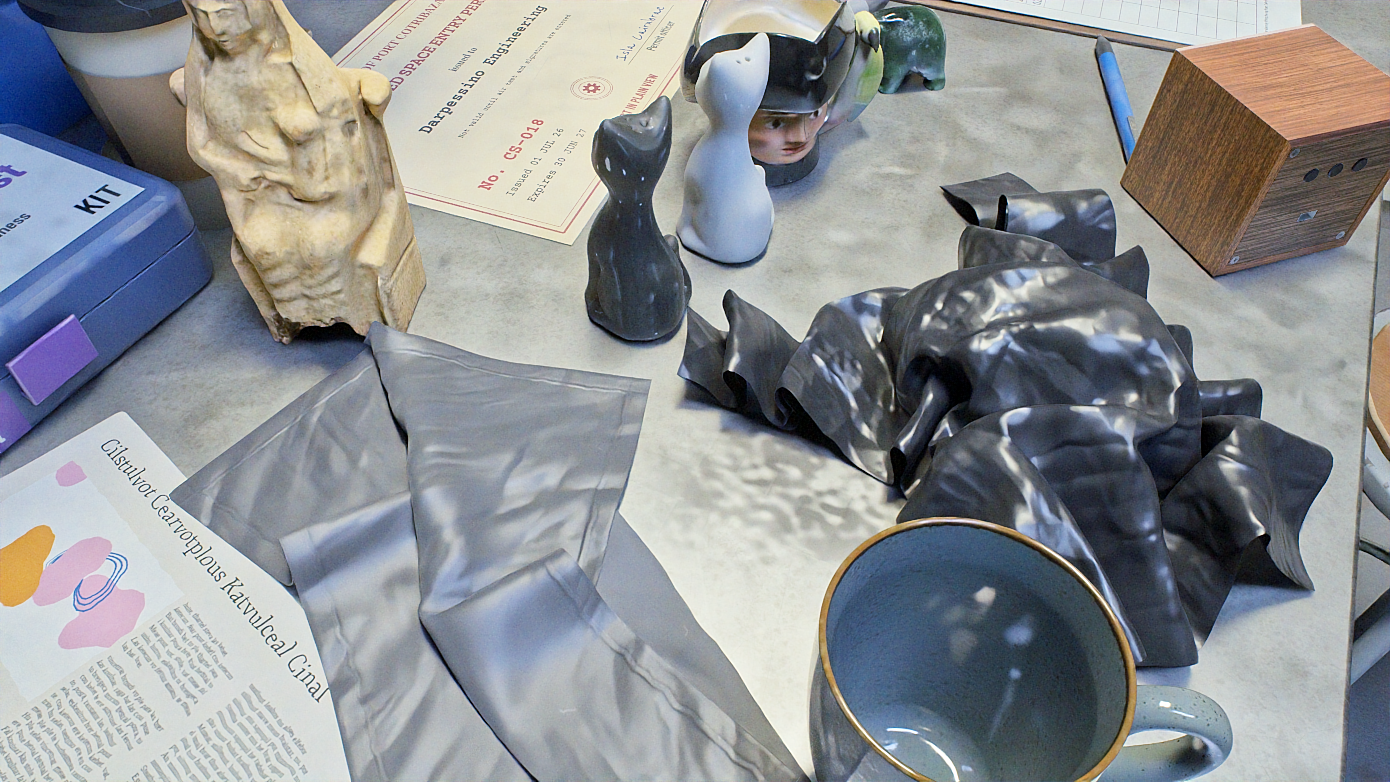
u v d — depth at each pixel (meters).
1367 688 1.342
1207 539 0.373
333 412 0.455
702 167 0.496
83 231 0.449
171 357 0.477
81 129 0.595
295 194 0.418
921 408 0.412
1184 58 0.508
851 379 0.456
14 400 0.431
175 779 0.347
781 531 0.417
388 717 0.362
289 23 0.392
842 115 0.587
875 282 0.518
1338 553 0.414
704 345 0.465
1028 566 0.296
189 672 0.373
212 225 0.536
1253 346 0.491
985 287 0.423
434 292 0.509
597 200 0.558
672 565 0.406
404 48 0.659
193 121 0.406
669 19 0.688
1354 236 0.547
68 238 0.446
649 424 0.454
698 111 0.618
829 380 0.451
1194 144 0.514
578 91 0.629
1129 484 0.365
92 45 0.448
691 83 0.524
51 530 0.412
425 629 0.385
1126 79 0.647
